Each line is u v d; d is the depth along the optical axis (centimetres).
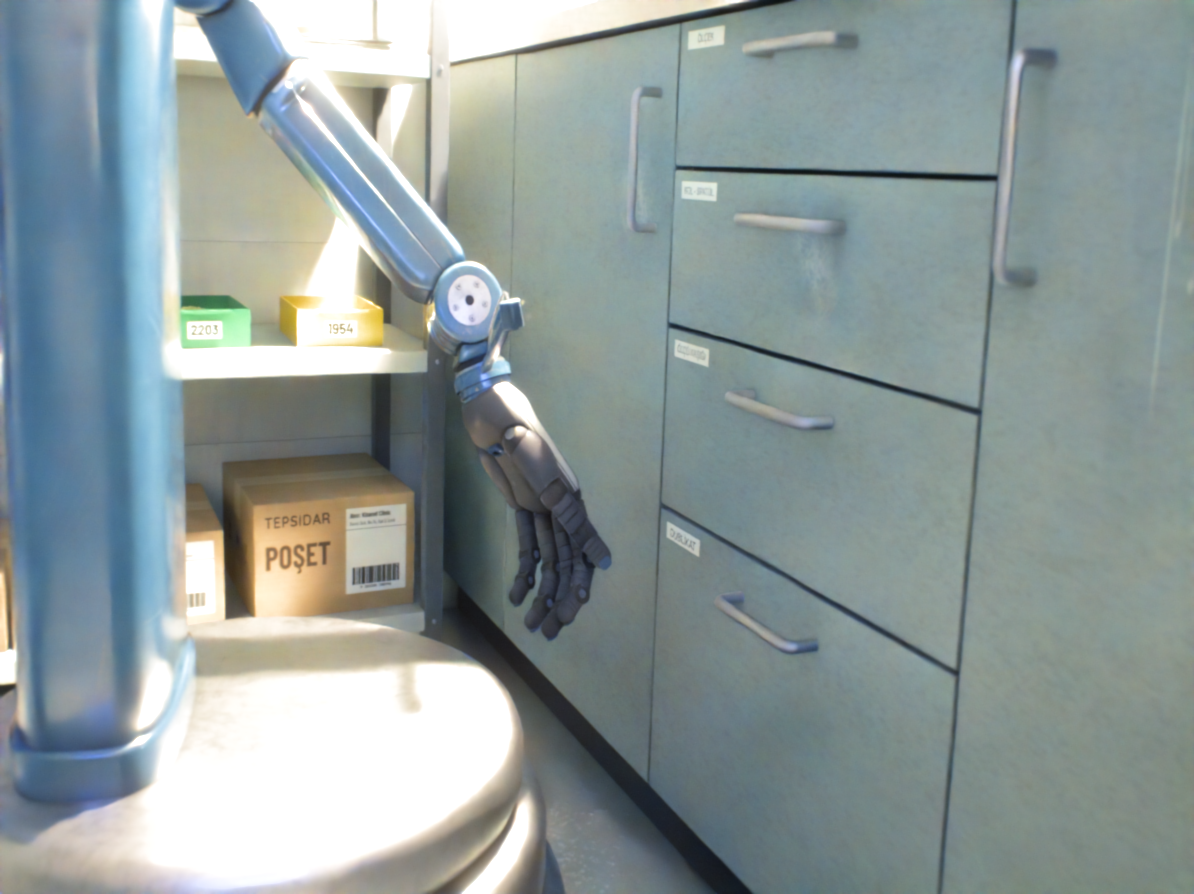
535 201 169.5
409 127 212.3
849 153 103.4
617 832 154.4
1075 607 82.2
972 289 90.2
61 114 87.6
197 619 178.5
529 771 119.4
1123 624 78.5
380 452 215.7
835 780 108.4
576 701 162.3
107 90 88.6
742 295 120.0
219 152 199.4
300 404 211.7
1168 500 75.0
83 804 94.8
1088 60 79.5
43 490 91.6
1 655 166.7
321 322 182.1
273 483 191.6
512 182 177.6
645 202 138.6
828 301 106.9
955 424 92.4
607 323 149.2
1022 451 86.2
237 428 207.7
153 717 99.2
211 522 181.3
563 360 162.3
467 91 194.7
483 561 195.6
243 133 200.6
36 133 87.5
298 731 108.5
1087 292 80.3
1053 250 82.9
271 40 127.0
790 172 137.5
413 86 211.4
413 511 190.8
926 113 94.2
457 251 130.9
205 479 206.7
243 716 110.9
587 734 175.3
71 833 90.7
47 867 88.7
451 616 225.8
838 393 106.0
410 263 129.3
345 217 131.4
